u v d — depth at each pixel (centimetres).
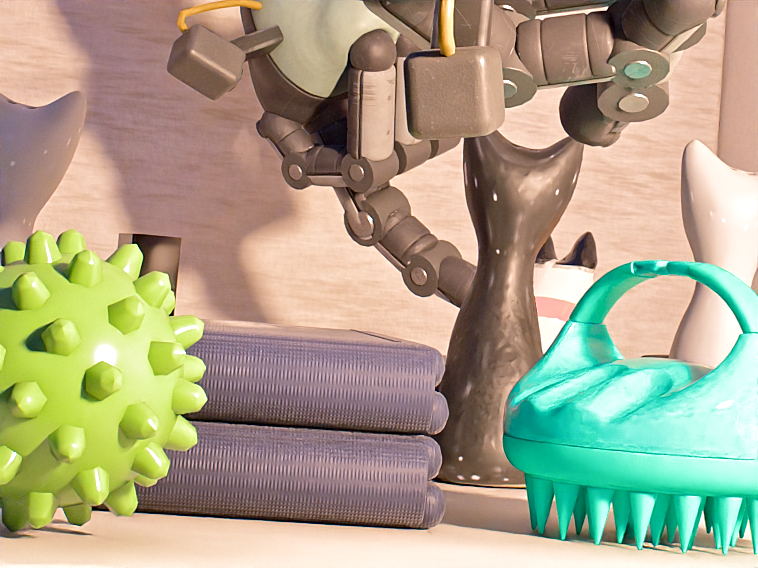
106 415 44.6
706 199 70.8
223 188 111.2
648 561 50.2
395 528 53.3
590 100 59.6
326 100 92.9
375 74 90.0
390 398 52.7
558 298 91.2
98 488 44.7
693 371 54.4
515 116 119.2
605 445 52.0
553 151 70.7
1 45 106.6
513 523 56.9
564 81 54.4
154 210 109.5
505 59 54.0
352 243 114.2
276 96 93.0
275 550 46.7
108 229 108.3
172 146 110.2
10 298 45.0
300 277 112.8
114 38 109.2
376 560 46.3
